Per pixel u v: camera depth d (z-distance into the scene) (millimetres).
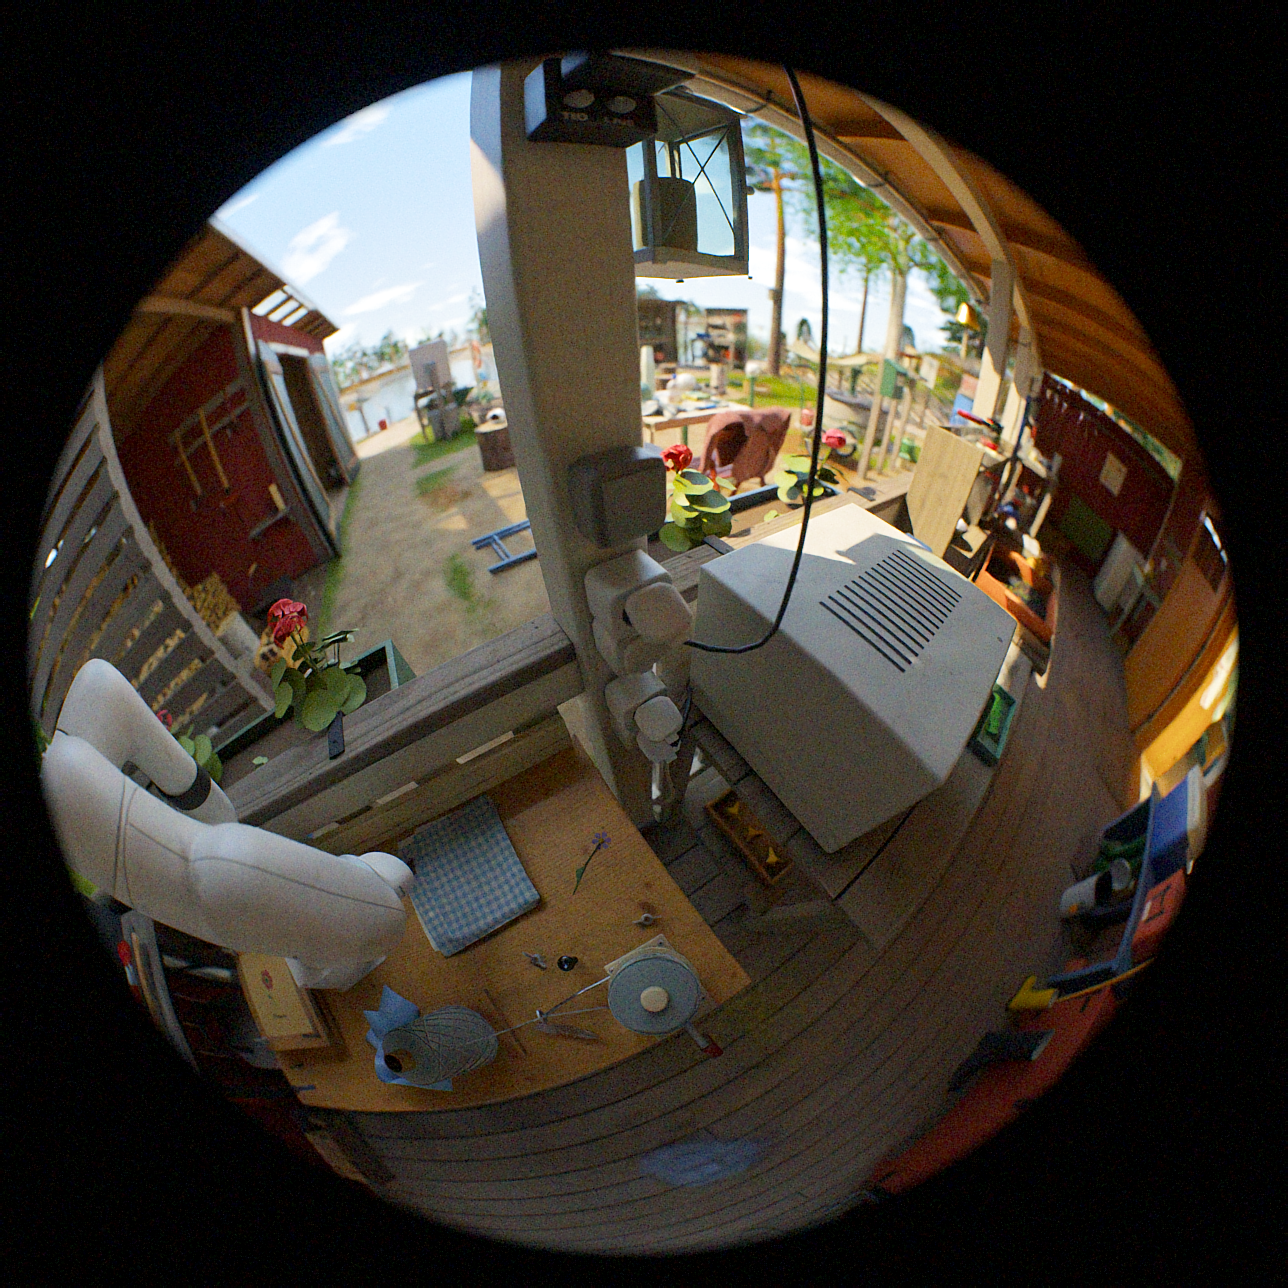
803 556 359
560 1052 249
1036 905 594
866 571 341
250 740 418
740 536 554
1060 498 2005
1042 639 508
